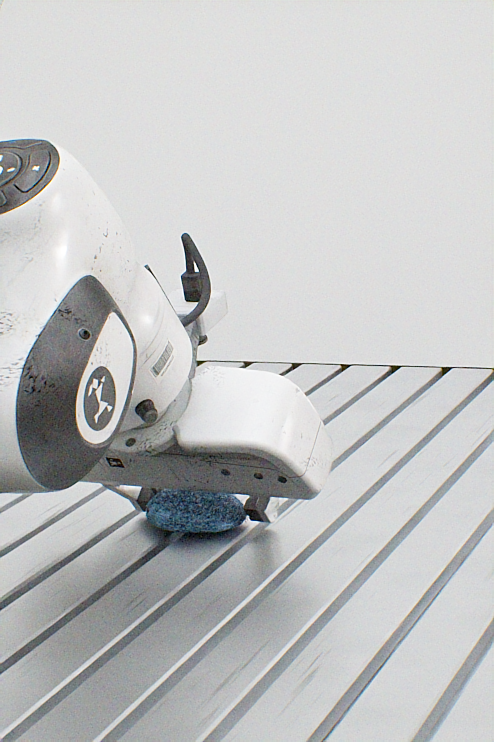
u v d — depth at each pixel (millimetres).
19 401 927
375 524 1183
